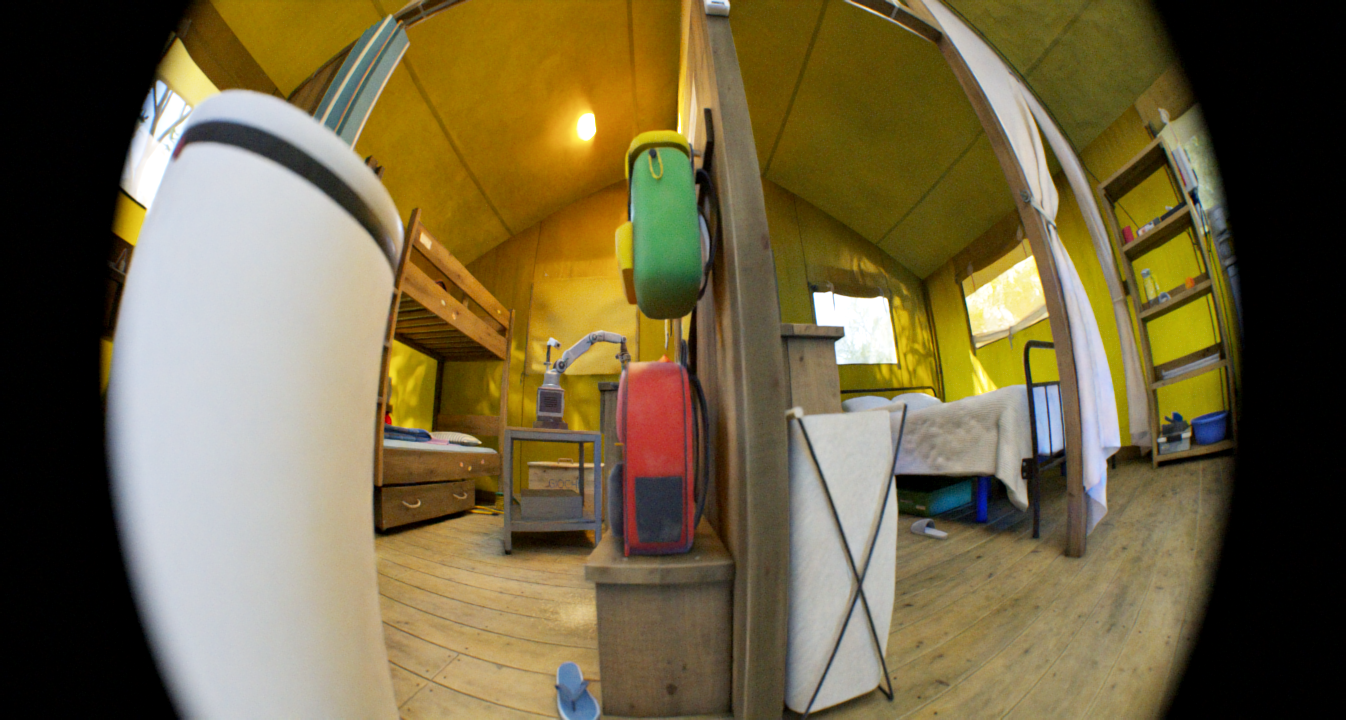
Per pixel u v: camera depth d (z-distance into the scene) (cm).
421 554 113.1
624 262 63.8
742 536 47.9
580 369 294.0
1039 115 91.3
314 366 15.6
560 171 281.1
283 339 12.5
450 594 85.8
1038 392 90.1
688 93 127.2
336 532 16.6
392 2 85.8
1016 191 71.7
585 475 234.6
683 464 60.1
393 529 134.7
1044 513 85.5
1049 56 71.3
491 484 272.6
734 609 52.7
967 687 32.7
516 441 281.5
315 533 14.0
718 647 51.5
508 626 76.0
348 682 12.9
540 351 294.1
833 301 310.8
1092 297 106.9
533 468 233.6
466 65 148.9
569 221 328.6
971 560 81.6
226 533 6.2
